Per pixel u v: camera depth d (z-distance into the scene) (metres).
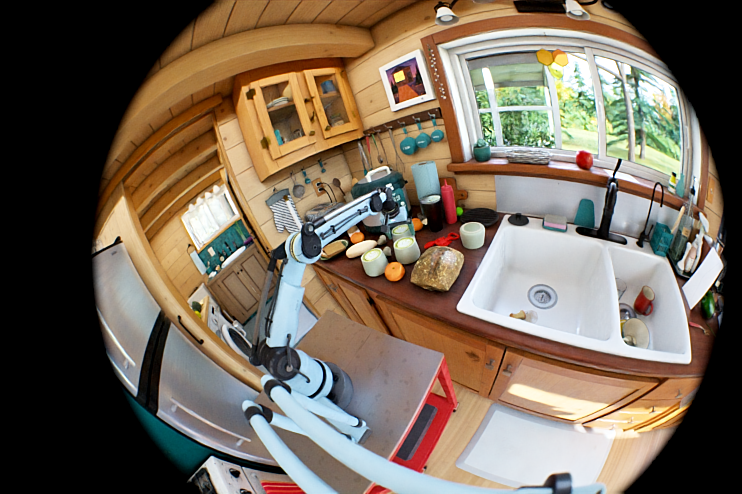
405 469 0.063
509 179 0.745
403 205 0.909
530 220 0.731
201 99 0.334
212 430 0.215
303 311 1.983
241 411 0.483
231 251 2.030
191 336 0.540
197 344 0.567
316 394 0.339
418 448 0.650
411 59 0.586
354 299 1.053
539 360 0.417
